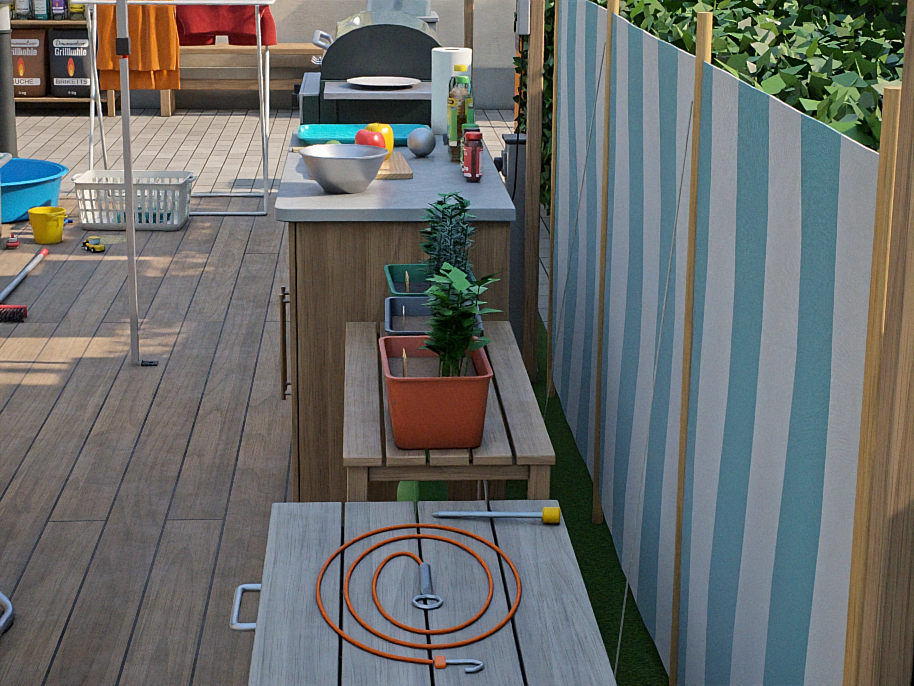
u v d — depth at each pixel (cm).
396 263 385.2
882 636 179.0
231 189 899.9
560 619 244.4
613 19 405.9
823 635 225.2
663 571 342.3
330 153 406.8
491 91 1215.2
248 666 358.5
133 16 812.7
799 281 240.9
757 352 265.8
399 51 610.8
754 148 265.1
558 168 521.2
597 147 434.5
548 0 750.0
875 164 201.6
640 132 369.8
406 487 359.9
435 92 486.2
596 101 432.7
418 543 289.4
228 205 856.4
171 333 617.2
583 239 471.6
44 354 588.9
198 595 393.5
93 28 843.8
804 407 237.3
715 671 289.8
